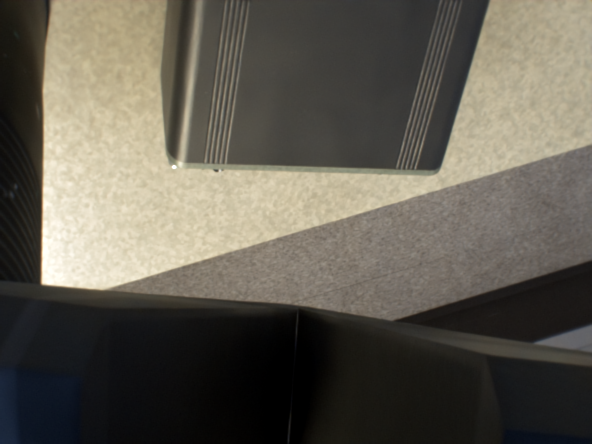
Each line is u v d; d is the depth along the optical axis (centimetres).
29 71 30.9
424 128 35.7
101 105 38.6
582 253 189.4
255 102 33.9
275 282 181.3
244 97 33.7
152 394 5.6
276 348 9.6
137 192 41.5
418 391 5.9
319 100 34.2
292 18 32.1
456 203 176.5
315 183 42.7
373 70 33.8
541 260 188.7
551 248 187.2
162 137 40.0
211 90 33.3
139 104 38.9
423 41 33.4
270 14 31.9
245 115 34.1
